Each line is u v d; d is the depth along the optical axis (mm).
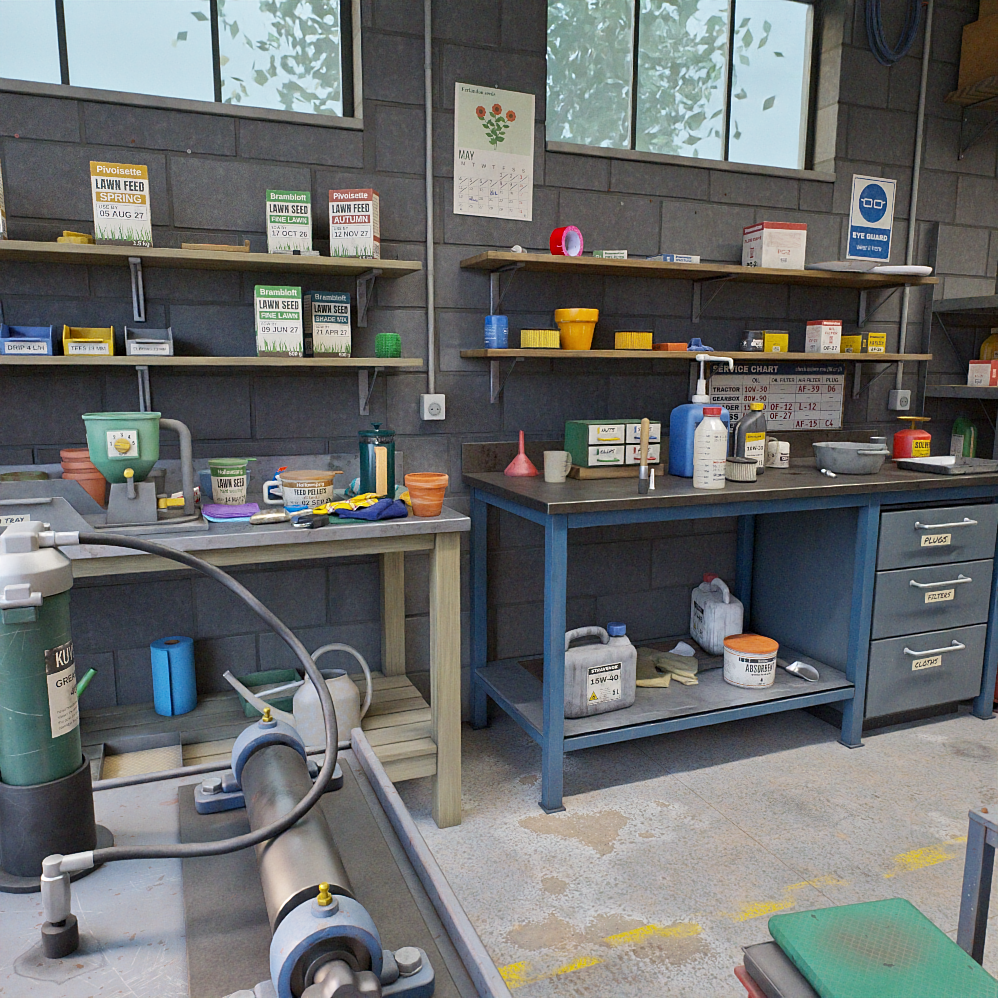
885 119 3189
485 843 2169
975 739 2789
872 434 3382
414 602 2774
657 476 2685
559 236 2599
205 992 558
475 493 2710
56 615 677
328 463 2570
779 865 2077
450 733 2200
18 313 2222
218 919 632
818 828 2245
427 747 2185
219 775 872
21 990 570
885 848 2152
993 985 1015
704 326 3030
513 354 2501
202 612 2522
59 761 690
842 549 2786
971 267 3472
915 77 3211
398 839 755
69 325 2271
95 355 2103
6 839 686
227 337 2427
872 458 2730
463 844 2165
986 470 2789
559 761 2306
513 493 2349
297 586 2618
